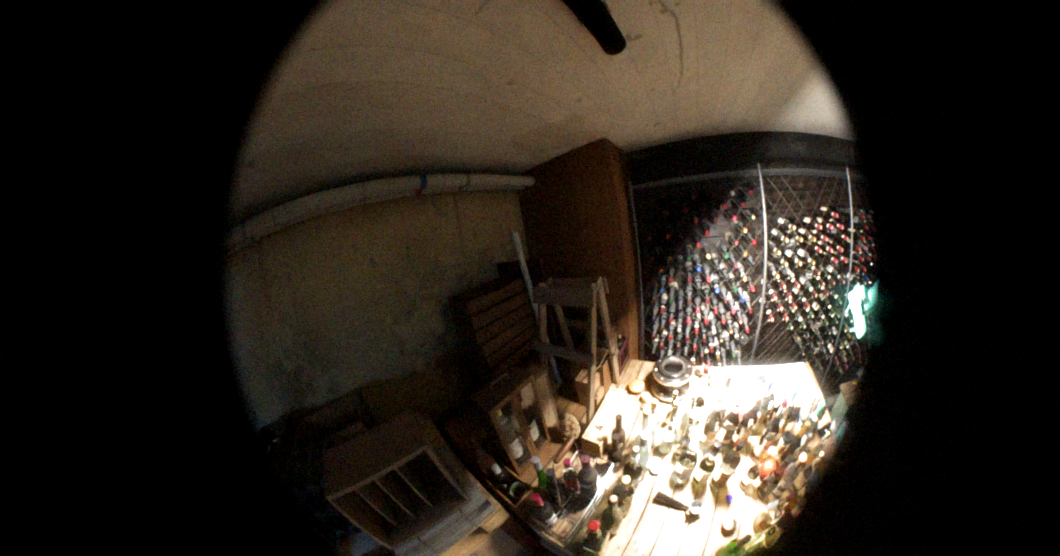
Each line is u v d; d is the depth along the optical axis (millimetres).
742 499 210
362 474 199
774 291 845
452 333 1242
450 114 608
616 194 1230
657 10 227
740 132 869
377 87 302
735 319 1130
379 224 876
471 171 1310
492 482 640
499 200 1596
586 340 1331
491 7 229
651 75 527
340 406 500
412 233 1047
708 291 1166
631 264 1421
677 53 374
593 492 481
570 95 677
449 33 263
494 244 1555
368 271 825
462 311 1048
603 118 907
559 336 1497
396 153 692
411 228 1041
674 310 1364
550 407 954
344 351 663
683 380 837
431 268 1148
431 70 359
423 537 221
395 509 273
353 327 728
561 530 415
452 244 1271
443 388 1140
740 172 814
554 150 1300
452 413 1123
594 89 643
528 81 550
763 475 210
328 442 256
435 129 664
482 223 1467
